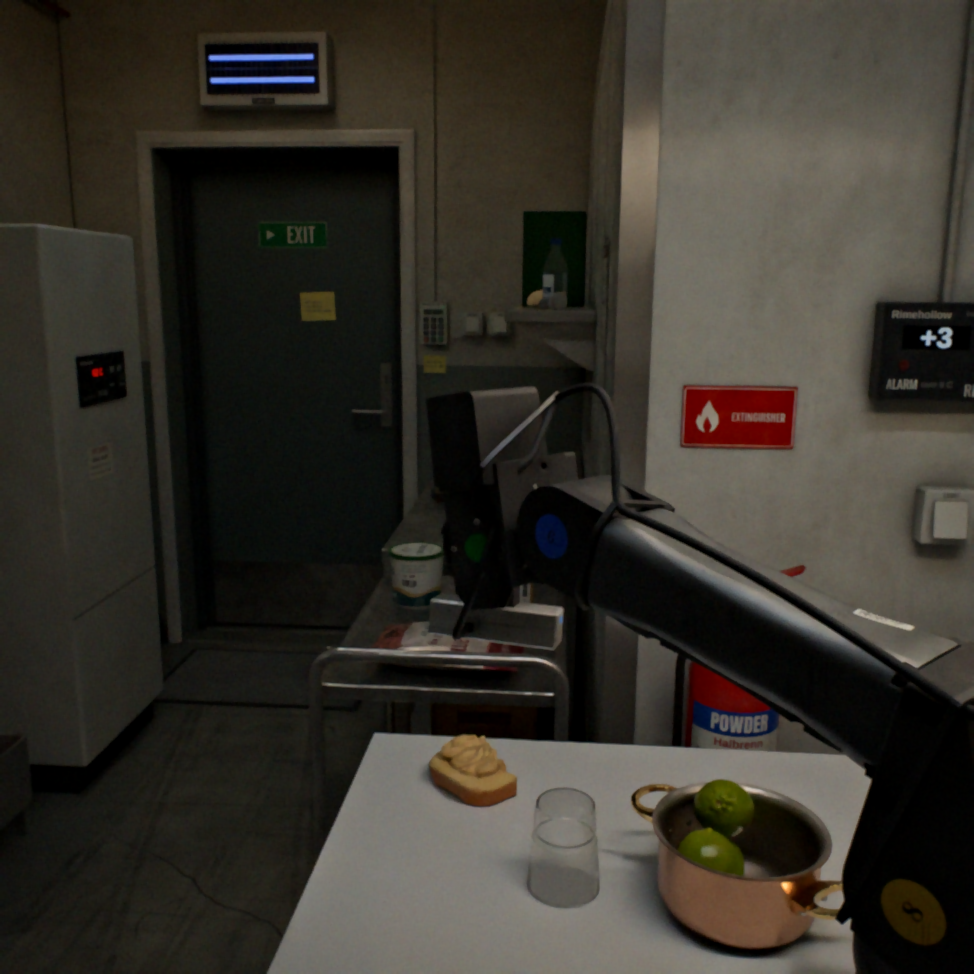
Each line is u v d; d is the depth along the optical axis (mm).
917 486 1512
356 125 3674
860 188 1427
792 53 1396
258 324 4090
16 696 2847
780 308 1472
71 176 3804
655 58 1410
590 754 1308
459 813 1158
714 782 1000
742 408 1506
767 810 1029
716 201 1447
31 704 2848
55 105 3685
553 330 2530
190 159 3909
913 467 1506
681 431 1521
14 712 2859
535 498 542
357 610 4326
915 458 1503
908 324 1419
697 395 1508
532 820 1143
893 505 1522
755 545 1553
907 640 406
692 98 1420
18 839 2679
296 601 4341
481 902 989
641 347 1500
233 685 3720
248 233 4012
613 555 490
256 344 4108
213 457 4231
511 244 3720
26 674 2829
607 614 503
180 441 4102
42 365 2625
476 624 626
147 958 2205
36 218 3571
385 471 4180
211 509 4283
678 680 1489
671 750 1321
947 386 1433
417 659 1687
